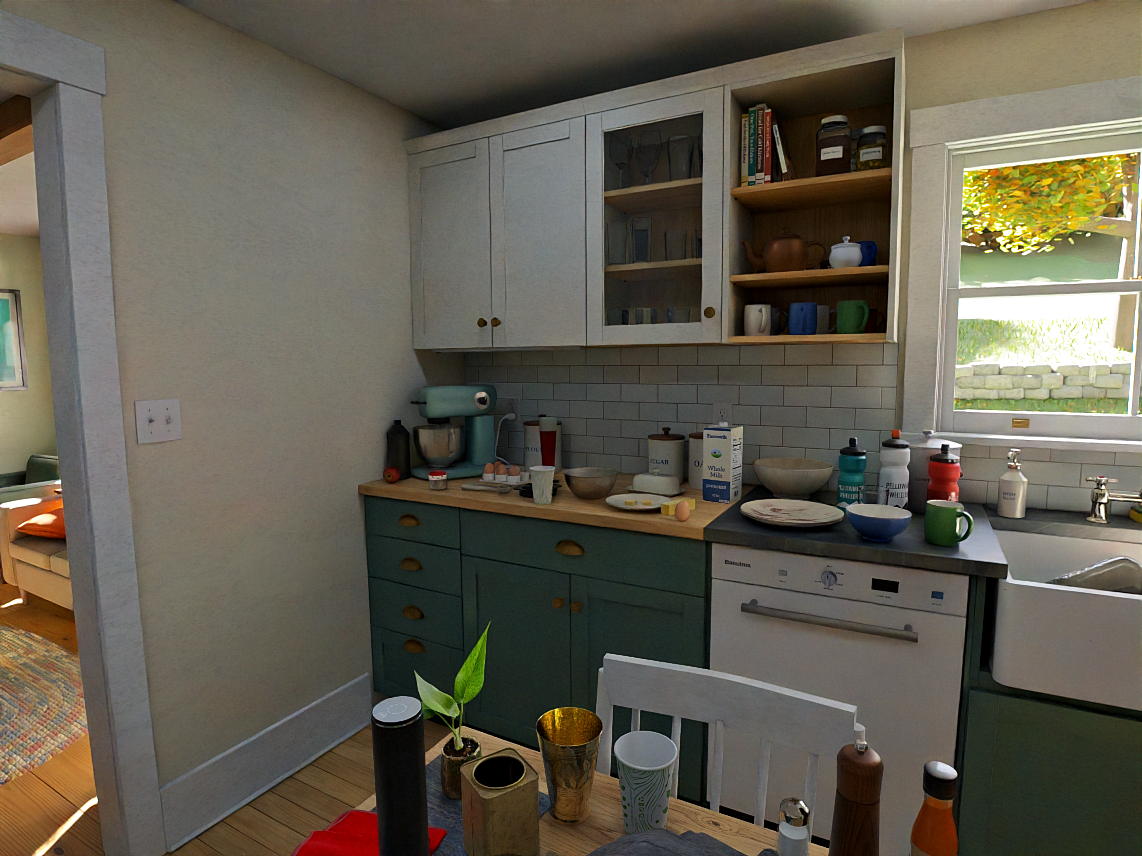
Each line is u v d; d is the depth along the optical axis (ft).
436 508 6.949
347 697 7.323
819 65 5.495
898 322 6.348
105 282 4.924
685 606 5.620
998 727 4.525
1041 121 5.543
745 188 5.957
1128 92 5.221
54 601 10.205
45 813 5.964
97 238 4.856
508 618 6.642
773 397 7.003
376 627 7.614
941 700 4.674
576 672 6.257
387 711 2.004
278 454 6.462
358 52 6.315
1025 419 6.019
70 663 9.049
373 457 7.617
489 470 7.499
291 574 6.659
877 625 4.849
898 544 4.814
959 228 6.244
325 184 6.811
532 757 3.076
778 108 6.323
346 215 7.085
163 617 5.496
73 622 10.565
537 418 8.547
